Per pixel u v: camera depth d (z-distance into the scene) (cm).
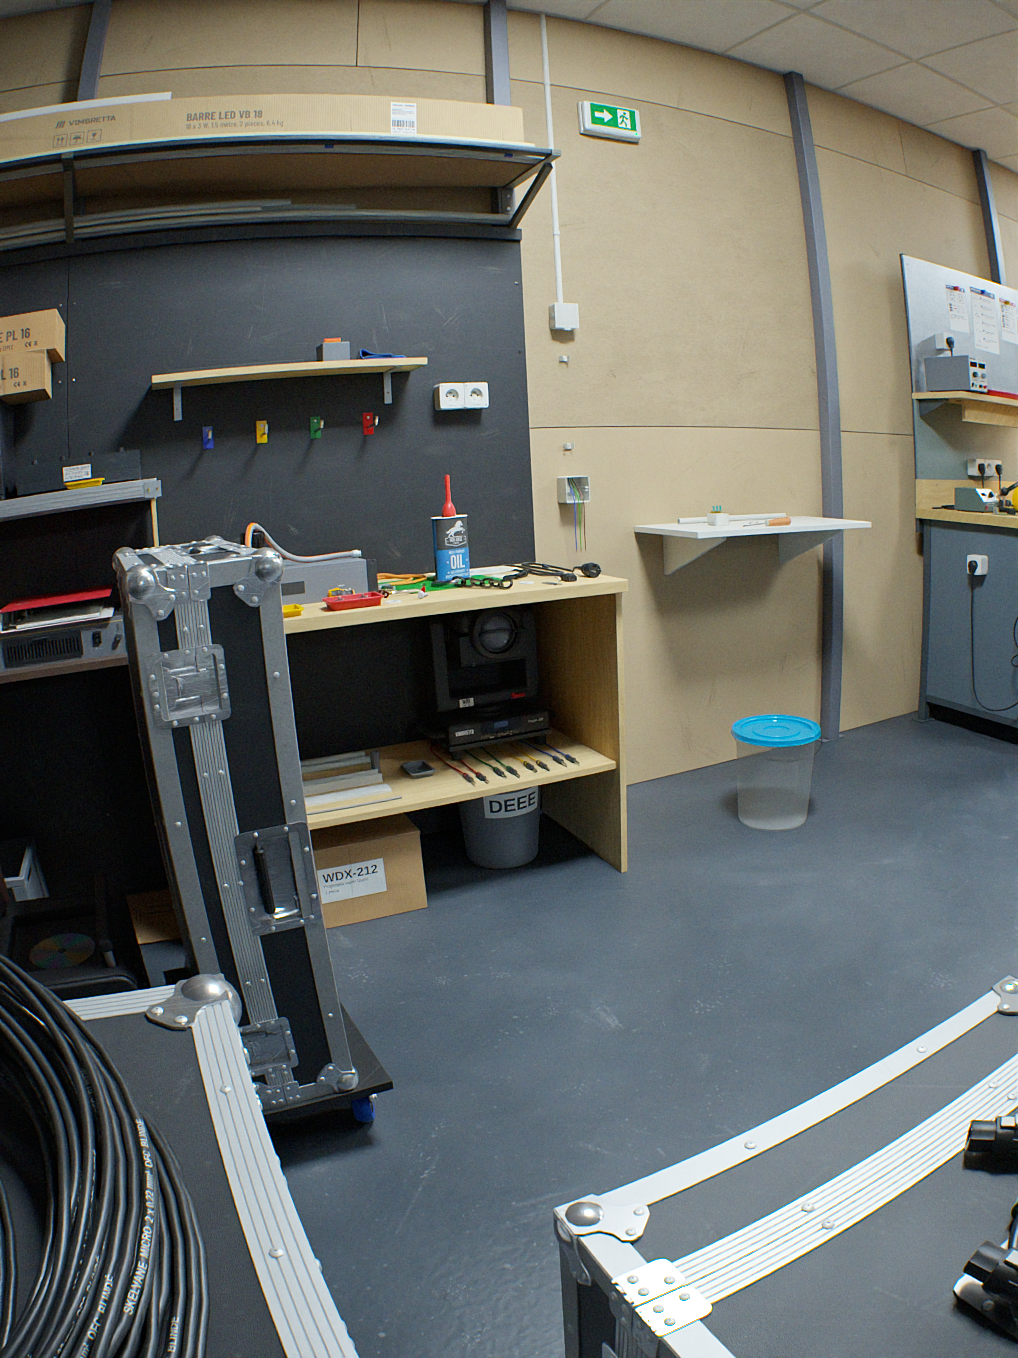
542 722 245.5
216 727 109.7
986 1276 29.1
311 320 221.5
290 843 117.3
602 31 245.1
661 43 255.2
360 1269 102.6
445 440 244.7
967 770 288.9
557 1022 169.3
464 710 246.9
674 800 286.0
